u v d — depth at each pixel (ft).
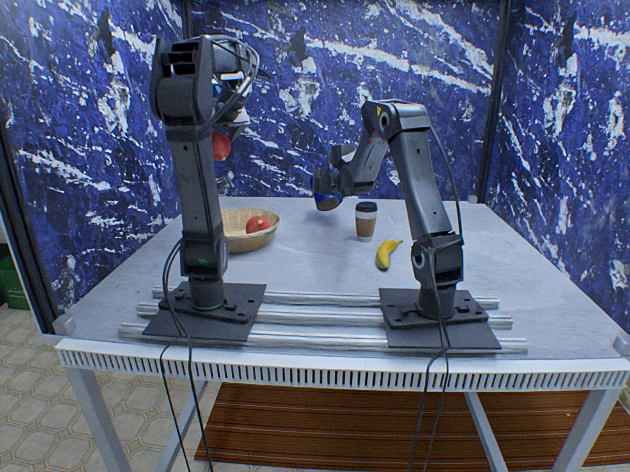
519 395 5.280
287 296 2.485
